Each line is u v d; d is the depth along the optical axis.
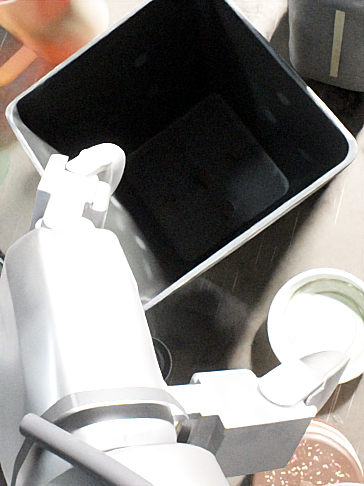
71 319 0.156
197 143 0.567
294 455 0.399
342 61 0.483
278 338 0.481
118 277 0.175
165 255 0.520
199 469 0.129
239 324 0.510
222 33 0.481
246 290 0.517
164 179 0.567
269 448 0.175
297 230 0.518
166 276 0.490
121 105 0.526
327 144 0.412
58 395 0.144
